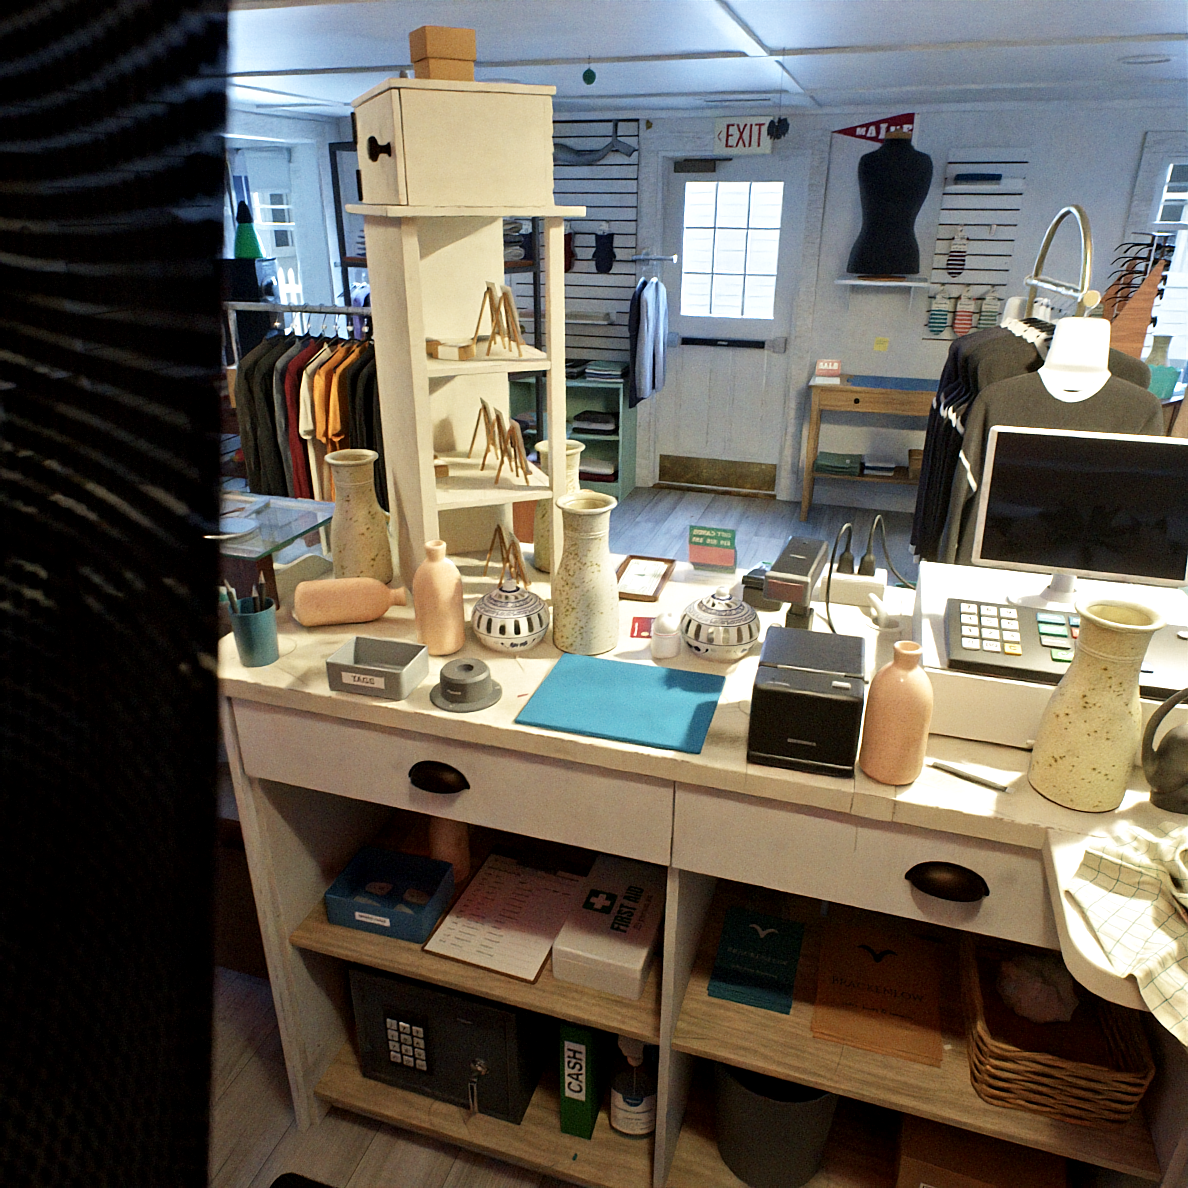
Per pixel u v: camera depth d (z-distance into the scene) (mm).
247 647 1430
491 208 1309
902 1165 1549
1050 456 1325
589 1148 1725
